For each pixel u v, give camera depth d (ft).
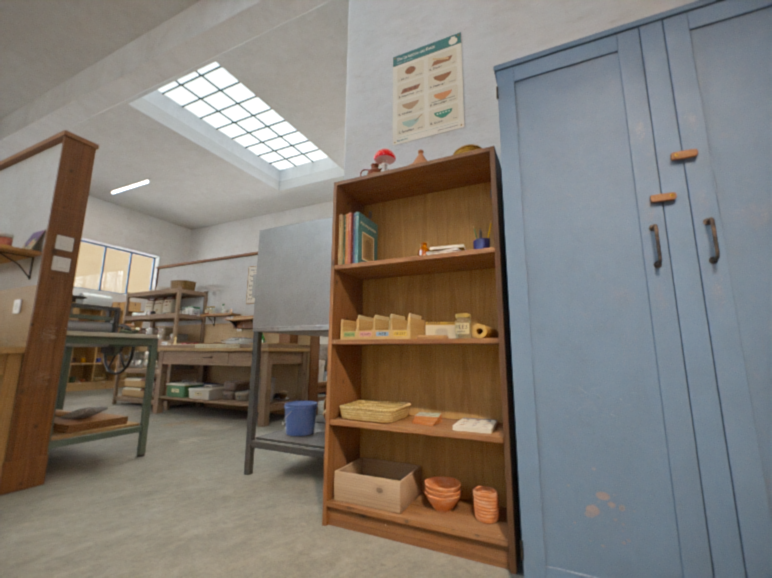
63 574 3.993
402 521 4.677
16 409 6.392
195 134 18.070
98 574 3.997
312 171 22.402
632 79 3.748
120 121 16.394
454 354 5.689
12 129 15.493
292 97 14.776
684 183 3.412
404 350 6.061
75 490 6.385
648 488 3.177
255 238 27.518
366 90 7.423
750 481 2.894
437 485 5.158
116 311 9.846
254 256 16.329
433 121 6.613
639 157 3.604
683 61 3.575
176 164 20.147
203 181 22.148
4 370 6.461
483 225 5.825
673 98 3.590
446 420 5.384
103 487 6.533
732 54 3.429
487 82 6.285
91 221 24.296
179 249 29.882
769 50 3.312
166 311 17.307
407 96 6.950
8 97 14.880
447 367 5.703
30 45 12.332
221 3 10.210
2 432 6.351
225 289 16.791
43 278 6.856
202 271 17.691
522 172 4.106
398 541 4.715
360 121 7.359
